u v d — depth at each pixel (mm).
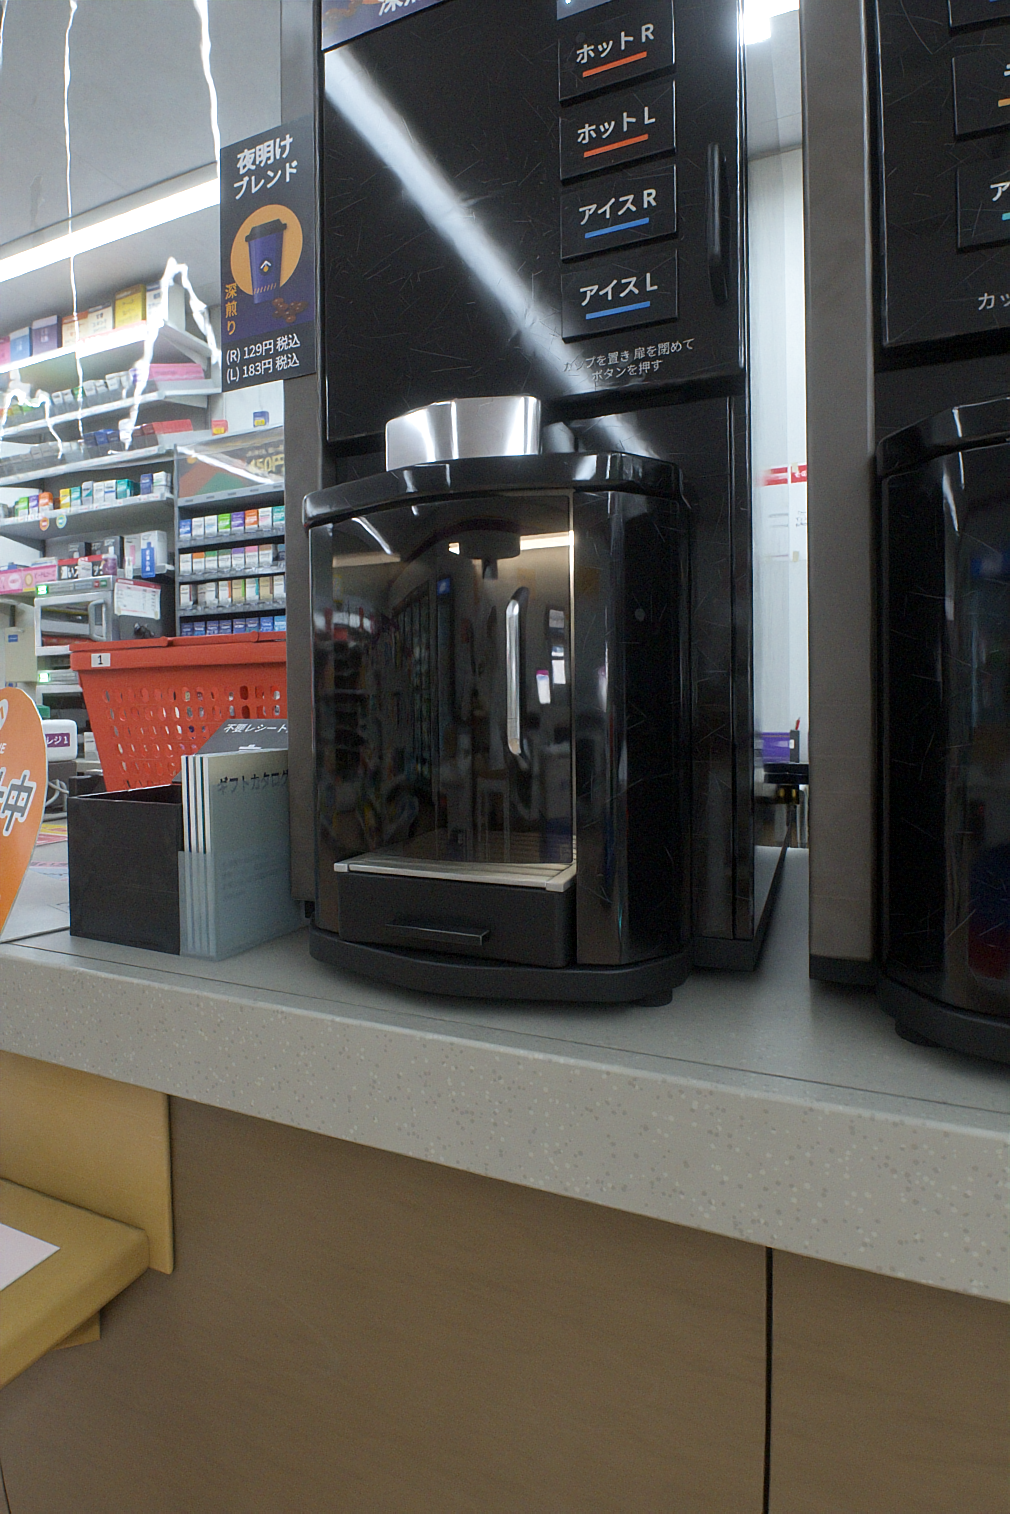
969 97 376
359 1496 460
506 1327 418
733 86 424
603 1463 398
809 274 412
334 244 530
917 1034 379
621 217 447
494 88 480
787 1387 360
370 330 521
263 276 553
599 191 452
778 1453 363
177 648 840
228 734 701
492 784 579
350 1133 421
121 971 498
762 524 518
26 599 3598
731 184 426
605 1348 396
